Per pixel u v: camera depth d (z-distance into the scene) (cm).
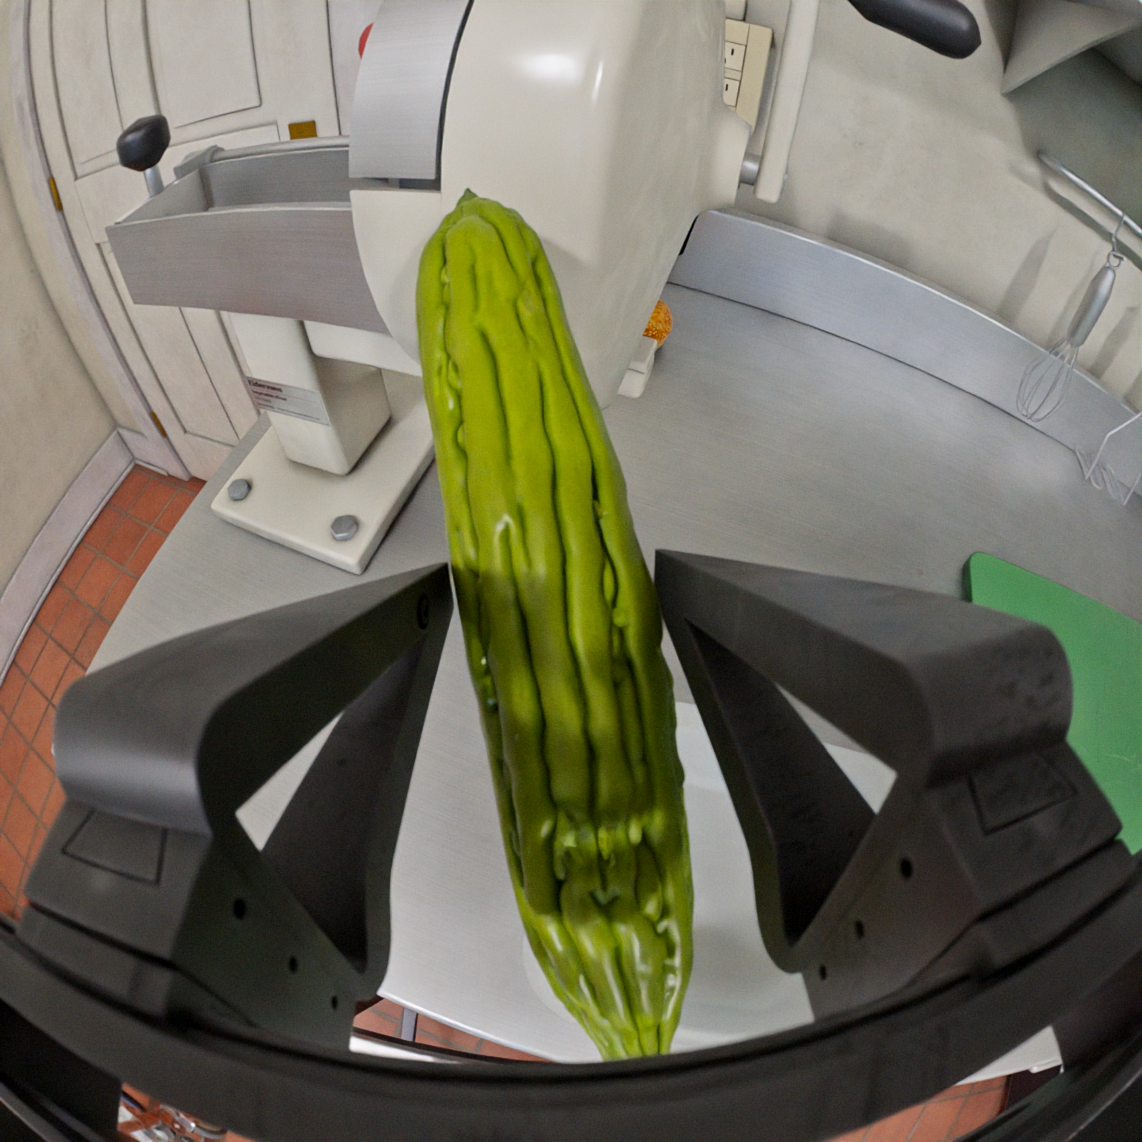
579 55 10.4
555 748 8.8
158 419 132.6
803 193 46.1
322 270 22.2
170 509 148.4
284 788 28.9
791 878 6.3
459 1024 22.6
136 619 33.7
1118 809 26.0
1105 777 27.6
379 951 6.3
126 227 22.0
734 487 41.8
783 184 20.3
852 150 39.9
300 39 41.8
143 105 49.4
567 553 9.5
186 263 23.7
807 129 40.1
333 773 7.4
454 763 30.5
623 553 9.8
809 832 6.5
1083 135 23.5
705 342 51.2
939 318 46.6
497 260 10.1
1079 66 16.9
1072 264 35.8
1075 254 34.7
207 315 90.4
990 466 45.5
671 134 15.1
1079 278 36.4
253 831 27.3
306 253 21.6
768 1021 22.6
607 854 8.3
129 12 31.1
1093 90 18.0
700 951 25.2
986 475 44.8
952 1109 61.9
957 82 28.1
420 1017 86.1
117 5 28.6
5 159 54.9
